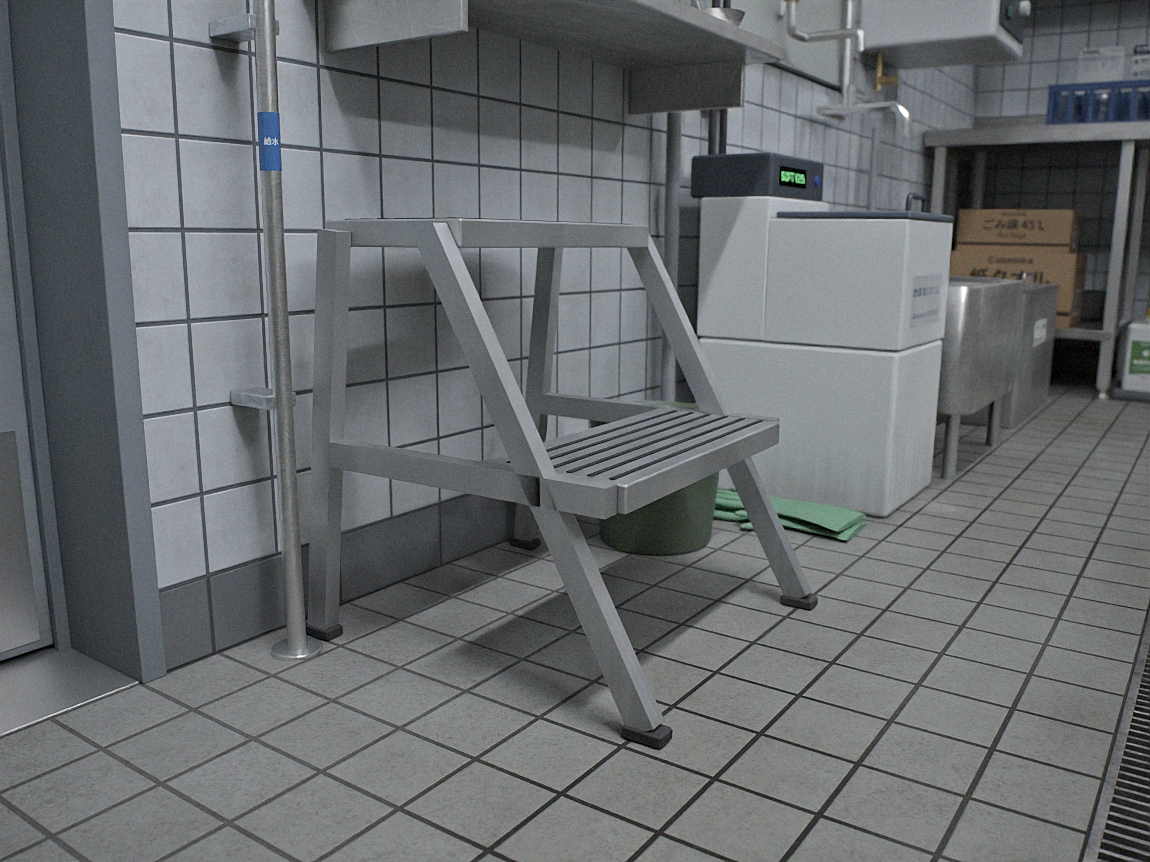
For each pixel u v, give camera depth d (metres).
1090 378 3.520
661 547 1.476
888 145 2.883
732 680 1.061
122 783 0.842
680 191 1.876
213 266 1.049
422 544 1.387
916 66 2.790
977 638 1.176
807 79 2.322
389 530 1.328
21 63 0.972
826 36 2.068
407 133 1.263
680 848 0.763
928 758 0.899
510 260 1.472
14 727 0.929
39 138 0.974
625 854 0.755
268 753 0.898
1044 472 2.044
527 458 0.942
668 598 1.305
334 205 1.178
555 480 0.928
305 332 1.166
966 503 1.794
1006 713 0.986
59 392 1.032
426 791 0.840
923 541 1.562
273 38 0.982
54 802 0.810
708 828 0.790
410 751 0.907
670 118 1.735
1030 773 0.872
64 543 1.083
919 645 1.156
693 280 1.965
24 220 1.012
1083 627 1.210
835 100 2.488
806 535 1.591
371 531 1.299
